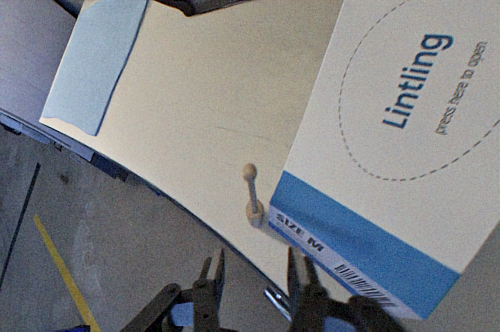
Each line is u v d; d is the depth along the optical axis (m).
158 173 0.288
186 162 0.245
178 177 0.256
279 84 0.126
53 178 2.344
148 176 0.305
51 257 2.132
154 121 0.301
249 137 0.165
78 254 1.754
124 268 1.303
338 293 0.077
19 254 2.889
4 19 0.794
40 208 2.522
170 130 0.272
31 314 2.328
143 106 0.324
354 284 0.059
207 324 0.069
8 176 3.991
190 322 0.101
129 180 1.360
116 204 1.446
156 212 1.139
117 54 0.393
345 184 0.059
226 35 0.180
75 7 0.874
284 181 0.100
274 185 0.139
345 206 0.059
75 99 0.534
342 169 0.060
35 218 2.604
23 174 3.245
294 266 0.061
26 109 1.053
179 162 0.256
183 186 0.248
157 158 0.291
